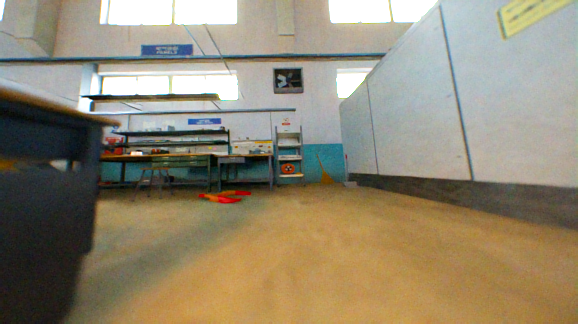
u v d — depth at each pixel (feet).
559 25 1.942
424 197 3.894
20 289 0.769
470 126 2.894
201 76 9.675
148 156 6.208
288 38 8.828
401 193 4.640
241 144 8.283
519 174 2.325
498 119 2.520
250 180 6.930
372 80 5.805
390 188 5.102
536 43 2.119
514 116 2.348
